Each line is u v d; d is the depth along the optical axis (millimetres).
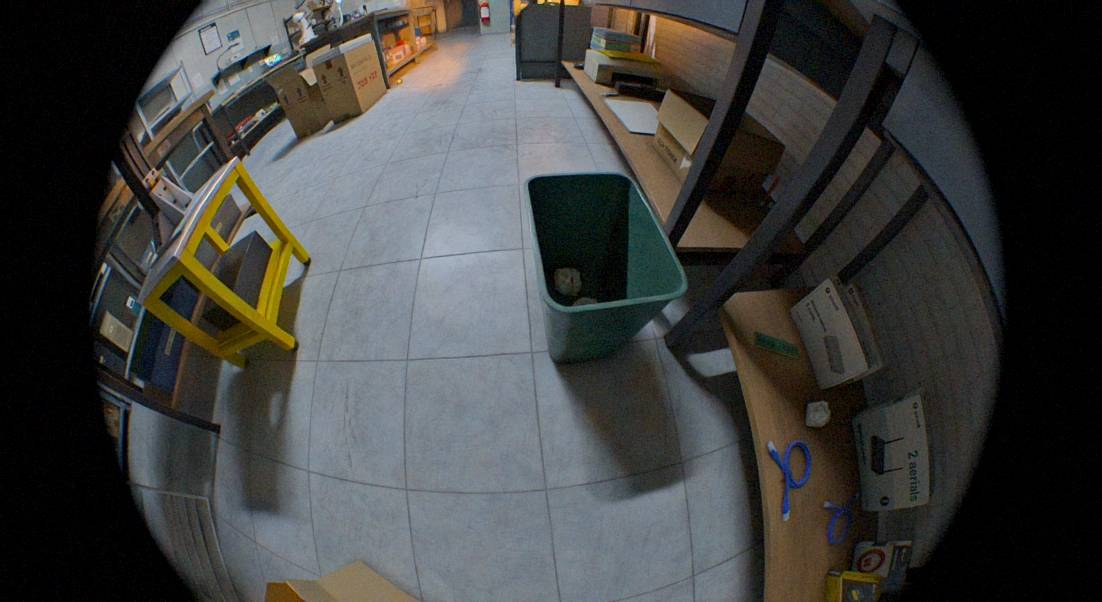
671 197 605
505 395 567
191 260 214
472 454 502
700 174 357
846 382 348
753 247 323
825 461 295
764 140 478
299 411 495
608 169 974
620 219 543
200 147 910
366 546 362
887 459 193
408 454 488
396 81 1818
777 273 707
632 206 483
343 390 540
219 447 366
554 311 355
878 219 330
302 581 156
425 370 584
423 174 942
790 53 167
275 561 251
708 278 738
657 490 468
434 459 489
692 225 560
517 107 1272
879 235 307
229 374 497
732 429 527
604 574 376
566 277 653
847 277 429
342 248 757
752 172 580
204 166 1070
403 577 339
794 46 155
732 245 540
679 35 906
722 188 634
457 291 687
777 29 144
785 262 612
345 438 484
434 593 329
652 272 446
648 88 947
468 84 1544
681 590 336
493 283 702
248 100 1391
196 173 978
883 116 167
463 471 482
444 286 694
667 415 550
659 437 527
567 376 592
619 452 513
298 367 553
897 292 296
